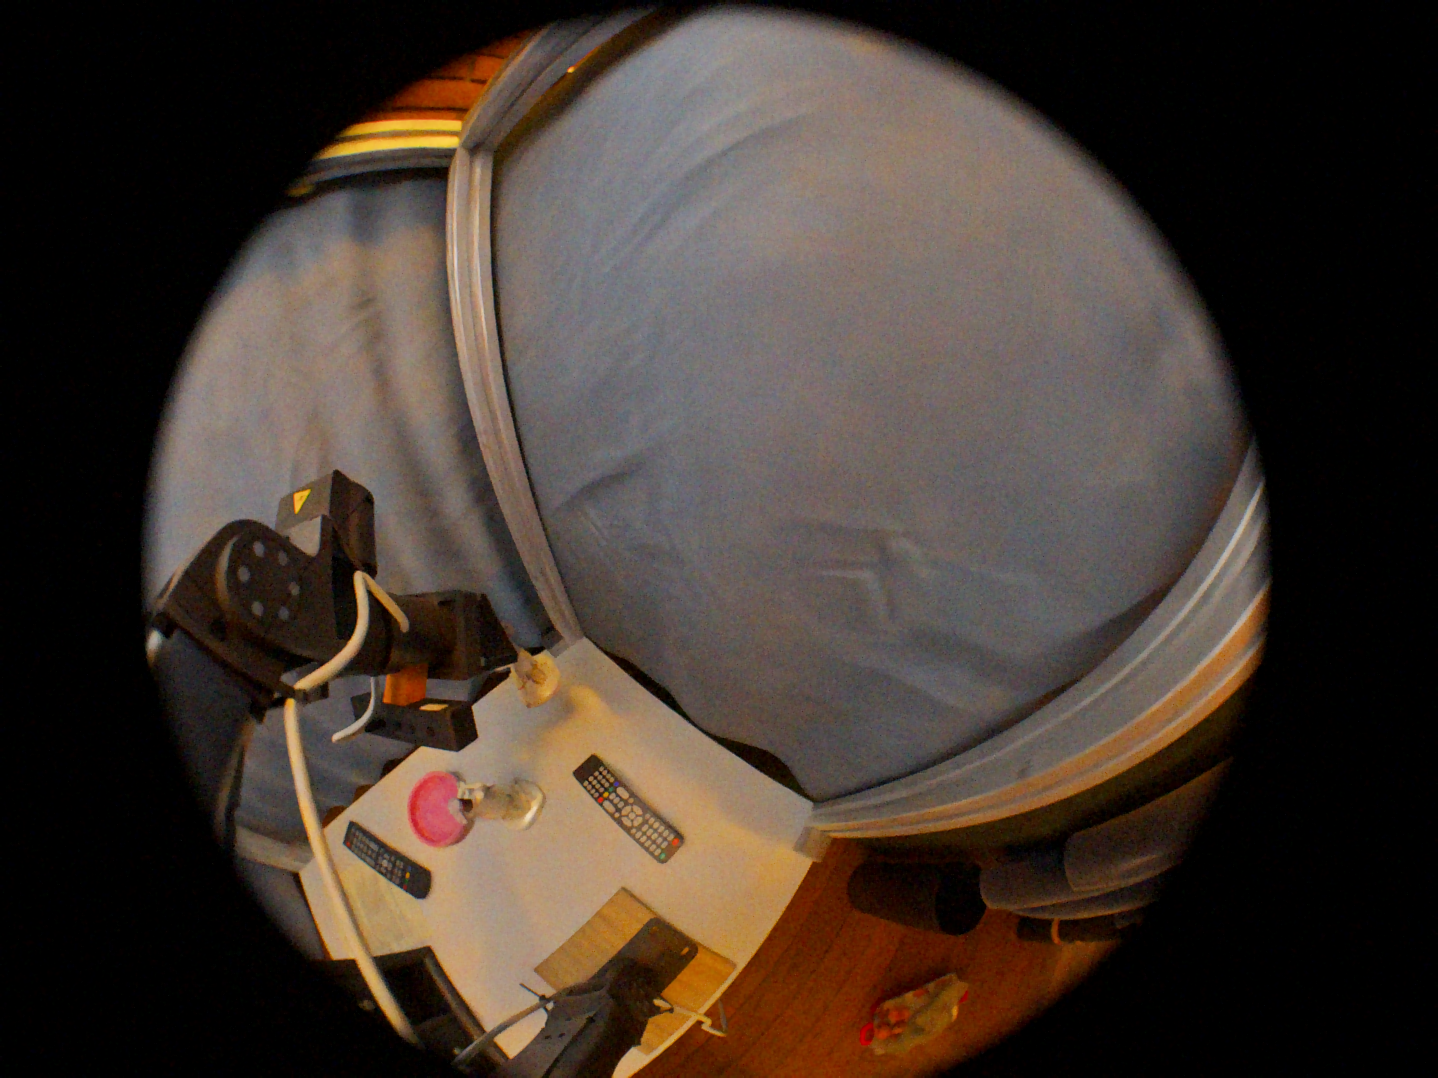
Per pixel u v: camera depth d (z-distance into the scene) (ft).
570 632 1.683
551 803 1.004
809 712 0.883
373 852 0.438
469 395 0.767
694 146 0.173
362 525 0.357
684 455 0.547
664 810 1.056
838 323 0.291
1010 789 0.249
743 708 1.048
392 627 0.387
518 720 1.305
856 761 0.766
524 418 0.906
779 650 0.746
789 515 0.501
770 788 1.154
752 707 1.019
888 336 0.274
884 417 0.342
